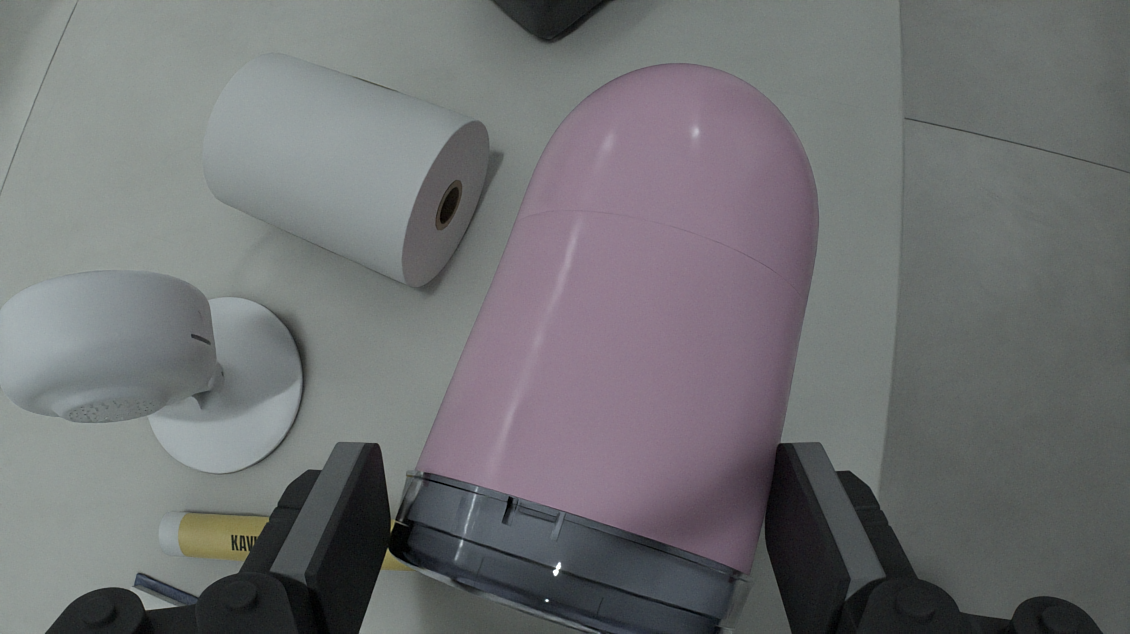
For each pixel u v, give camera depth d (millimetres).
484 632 239
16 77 328
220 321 271
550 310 118
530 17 270
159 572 259
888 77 263
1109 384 893
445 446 123
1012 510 881
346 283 274
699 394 110
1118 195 951
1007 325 940
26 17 337
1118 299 917
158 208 295
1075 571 843
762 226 118
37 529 270
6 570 268
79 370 171
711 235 115
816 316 247
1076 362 910
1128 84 986
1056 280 941
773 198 120
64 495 272
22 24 337
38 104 320
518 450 112
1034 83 1013
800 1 276
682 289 113
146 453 270
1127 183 952
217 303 275
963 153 1006
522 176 274
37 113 319
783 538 116
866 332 243
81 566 264
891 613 79
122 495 268
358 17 302
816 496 105
